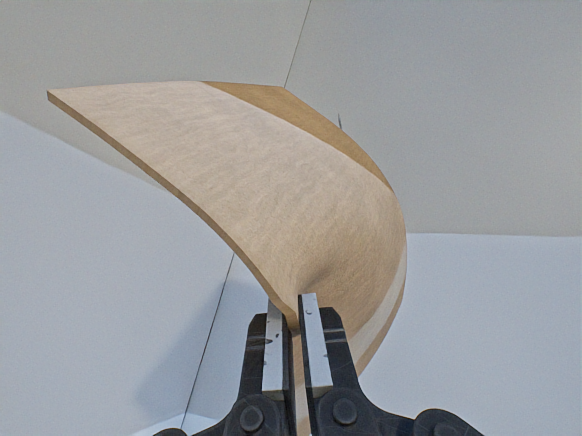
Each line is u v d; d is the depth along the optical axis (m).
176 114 0.109
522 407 0.282
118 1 0.275
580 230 0.311
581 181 0.326
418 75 0.468
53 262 0.251
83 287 0.276
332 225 0.119
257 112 0.155
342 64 0.548
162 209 0.350
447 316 0.335
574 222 0.316
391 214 0.225
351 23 0.578
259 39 0.495
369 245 0.155
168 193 0.355
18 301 0.231
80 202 0.265
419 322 0.344
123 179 0.300
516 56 0.410
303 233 0.098
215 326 0.461
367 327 0.197
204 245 0.426
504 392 0.291
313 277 0.108
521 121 0.376
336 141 0.215
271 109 0.177
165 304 0.371
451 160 0.397
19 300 0.232
